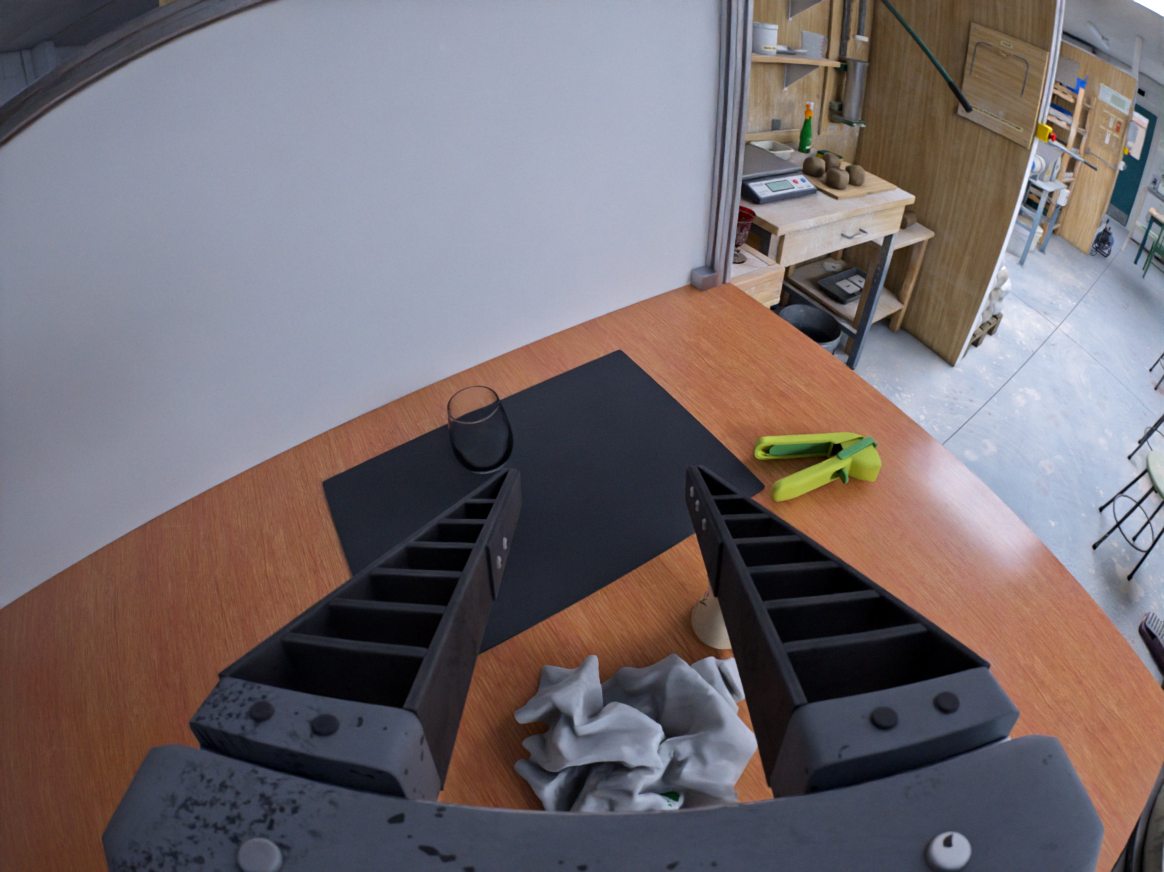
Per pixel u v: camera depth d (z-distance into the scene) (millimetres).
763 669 85
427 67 560
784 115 1869
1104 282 3096
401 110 584
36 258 389
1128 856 430
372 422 852
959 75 1482
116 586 630
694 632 595
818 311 2208
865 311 2035
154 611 607
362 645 85
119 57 303
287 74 470
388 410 870
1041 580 573
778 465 755
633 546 675
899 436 780
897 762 58
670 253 1004
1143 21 1213
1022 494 1719
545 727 527
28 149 302
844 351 2338
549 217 818
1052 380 2187
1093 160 2885
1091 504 1631
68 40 1953
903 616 87
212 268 572
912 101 1771
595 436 804
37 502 551
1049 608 540
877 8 1610
